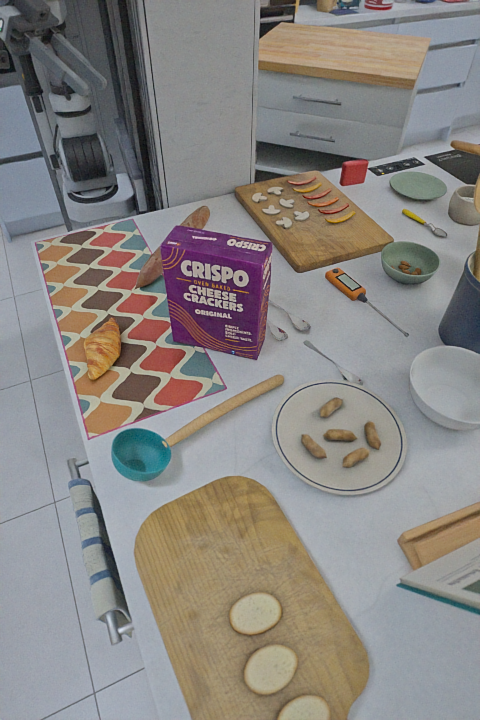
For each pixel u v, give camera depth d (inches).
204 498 24.21
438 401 28.89
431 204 45.33
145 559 22.13
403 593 21.74
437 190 46.41
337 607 20.71
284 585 21.35
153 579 21.52
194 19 35.07
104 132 66.26
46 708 47.13
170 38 35.52
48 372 77.56
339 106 76.34
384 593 21.74
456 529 22.70
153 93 38.16
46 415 71.72
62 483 64.08
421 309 35.06
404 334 32.69
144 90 38.86
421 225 42.81
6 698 47.66
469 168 50.15
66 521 60.46
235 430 27.84
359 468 25.81
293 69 74.45
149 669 19.71
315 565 22.61
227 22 35.88
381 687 19.26
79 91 25.71
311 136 80.08
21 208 98.73
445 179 48.77
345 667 19.17
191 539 22.78
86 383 30.22
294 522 24.06
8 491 63.25
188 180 44.73
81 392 29.73
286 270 38.26
